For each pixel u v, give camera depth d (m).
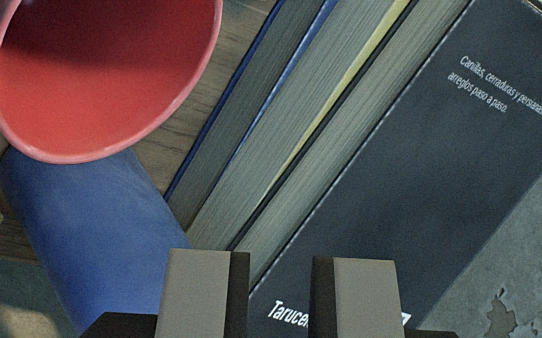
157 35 0.595
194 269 0.107
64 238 0.644
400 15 0.690
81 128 0.583
